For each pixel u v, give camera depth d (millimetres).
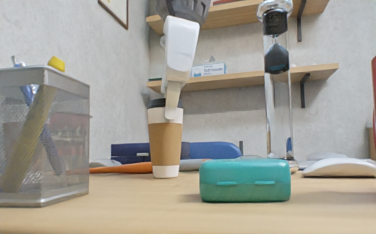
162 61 2014
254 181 218
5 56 837
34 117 253
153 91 2016
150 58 2041
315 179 365
